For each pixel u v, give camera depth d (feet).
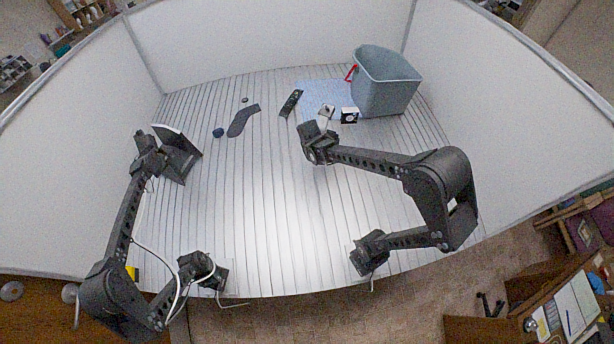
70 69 1.392
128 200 1.119
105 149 2.237
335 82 3.932
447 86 2.941
